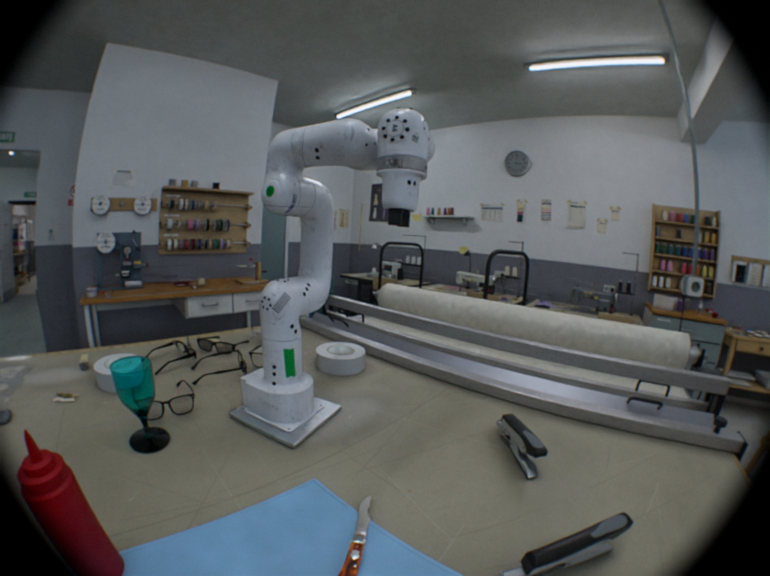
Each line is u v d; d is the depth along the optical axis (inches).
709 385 16.16
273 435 19.74
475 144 138.74
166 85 69.56
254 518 11.92
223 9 52.48
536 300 119.12
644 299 90.55
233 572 8.16
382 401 27.41
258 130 99.40
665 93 61.07
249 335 42.88
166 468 13.77
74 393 17.44
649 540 7.95
